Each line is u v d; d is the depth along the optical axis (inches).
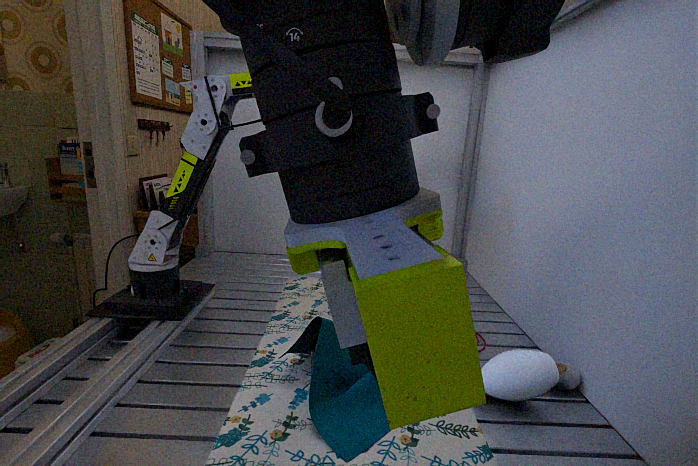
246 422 20.73
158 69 64.69
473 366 2.98
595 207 24.65
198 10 81.30
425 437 20.40
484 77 44.89
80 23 48.92
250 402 22.32
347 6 4.65
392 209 5.18
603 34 24.77
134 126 59.11
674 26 19.30
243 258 49.11
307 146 4.84
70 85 65.32
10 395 19.71
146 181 60.29
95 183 54.49
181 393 22.83
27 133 66.93
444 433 20.76
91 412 19.30
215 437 19.75
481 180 45.72
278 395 23.07
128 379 22.84
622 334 21.73
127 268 58.38
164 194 60.25
